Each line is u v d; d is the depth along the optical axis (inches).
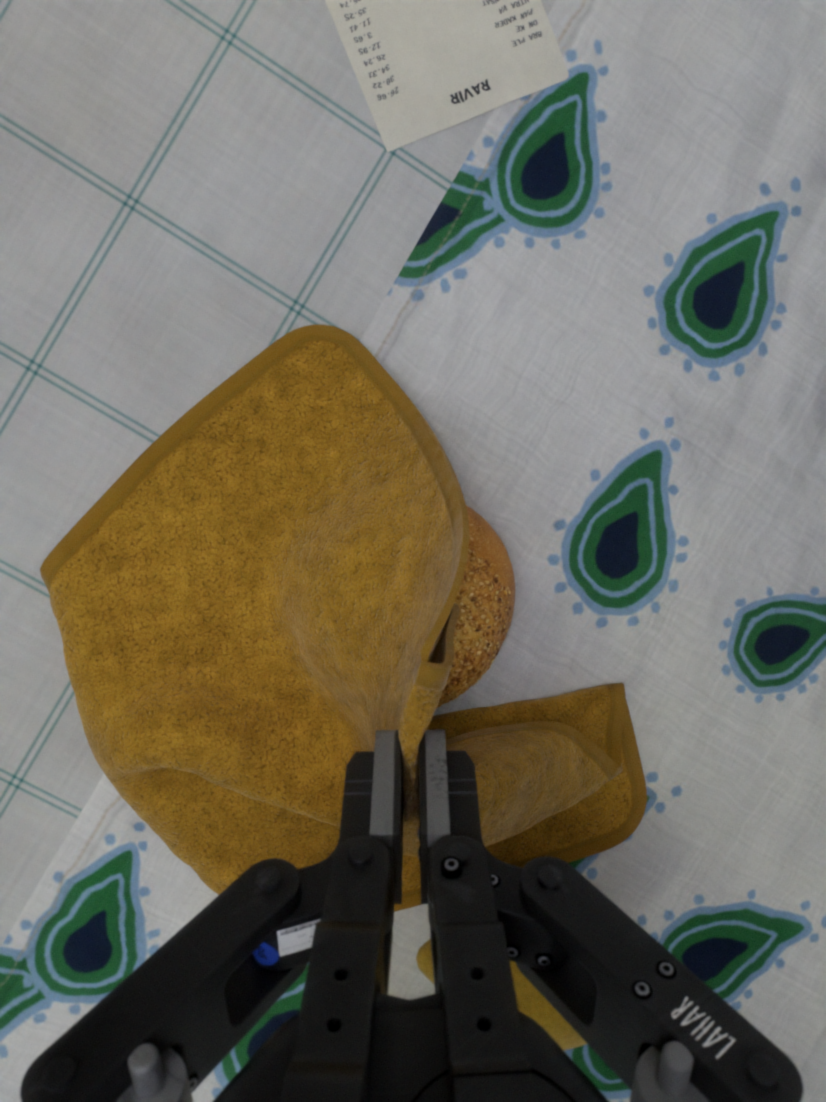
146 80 10.91
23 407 11.07
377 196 11.39
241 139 11.11
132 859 11.74
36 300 10.98
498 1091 4.87
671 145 11.79
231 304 11.28
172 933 11.90
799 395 12.35
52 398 11.11
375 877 6.62
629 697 12.44
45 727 11.47
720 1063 5.28
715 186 11.92
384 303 11.50
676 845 12.74
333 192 11.32
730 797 12.78
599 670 12.34
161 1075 5.46
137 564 11.27
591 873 12.61
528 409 11.87
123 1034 5.52
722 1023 5.51
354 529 10.62
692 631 12.47
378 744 8.08
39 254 10.93
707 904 12.89
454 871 6.58
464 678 10.94
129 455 11.29
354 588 10.36
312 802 11.35
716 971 13.01
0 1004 11.69
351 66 11.20
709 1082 5.29
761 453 12.34
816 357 12.33
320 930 5.97
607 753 12.18
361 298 11.49
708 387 12.14
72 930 11.72
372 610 10.17
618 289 11.88
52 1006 11.78
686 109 11.77
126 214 11.02
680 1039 5.42
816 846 13.03
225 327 11.30
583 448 12.02
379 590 10.16
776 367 12.27
